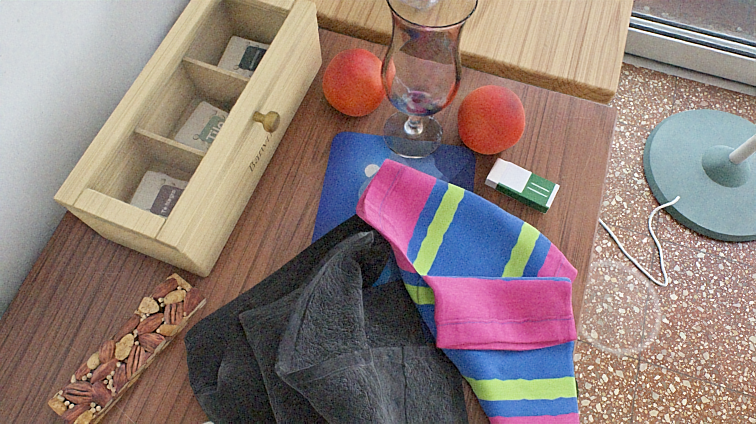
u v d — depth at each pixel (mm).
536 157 464
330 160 458
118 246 429
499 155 465
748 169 1326
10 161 393
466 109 435
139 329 390
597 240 1310
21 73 379
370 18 550
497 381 375
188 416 379
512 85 494
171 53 412
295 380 323
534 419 372
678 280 1272
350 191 447
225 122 388
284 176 455
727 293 1261
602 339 1215
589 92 526
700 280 1273
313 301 364
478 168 460
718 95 1484
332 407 319
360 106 450
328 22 559
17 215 415
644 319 1234
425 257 420
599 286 1265
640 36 1464
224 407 354
